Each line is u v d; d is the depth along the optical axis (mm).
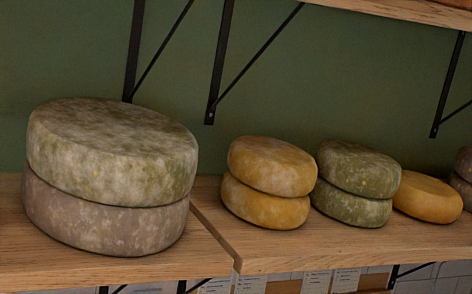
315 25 1432
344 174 1298
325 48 1467
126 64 1263
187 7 1031
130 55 1254
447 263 1954
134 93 1252
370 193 1292
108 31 1223
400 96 1626
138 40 1250
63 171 964
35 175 1031
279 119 1480
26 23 1150
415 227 1394
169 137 1079
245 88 1408
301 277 1690
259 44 1384
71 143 960
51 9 1161
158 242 1016
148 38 1264
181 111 1356
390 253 1250
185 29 1293
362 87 1559
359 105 1575
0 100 1178
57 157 967
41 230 1021
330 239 1238
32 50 1171
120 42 1241
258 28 1369
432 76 1652
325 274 1718
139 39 1250
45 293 1353
